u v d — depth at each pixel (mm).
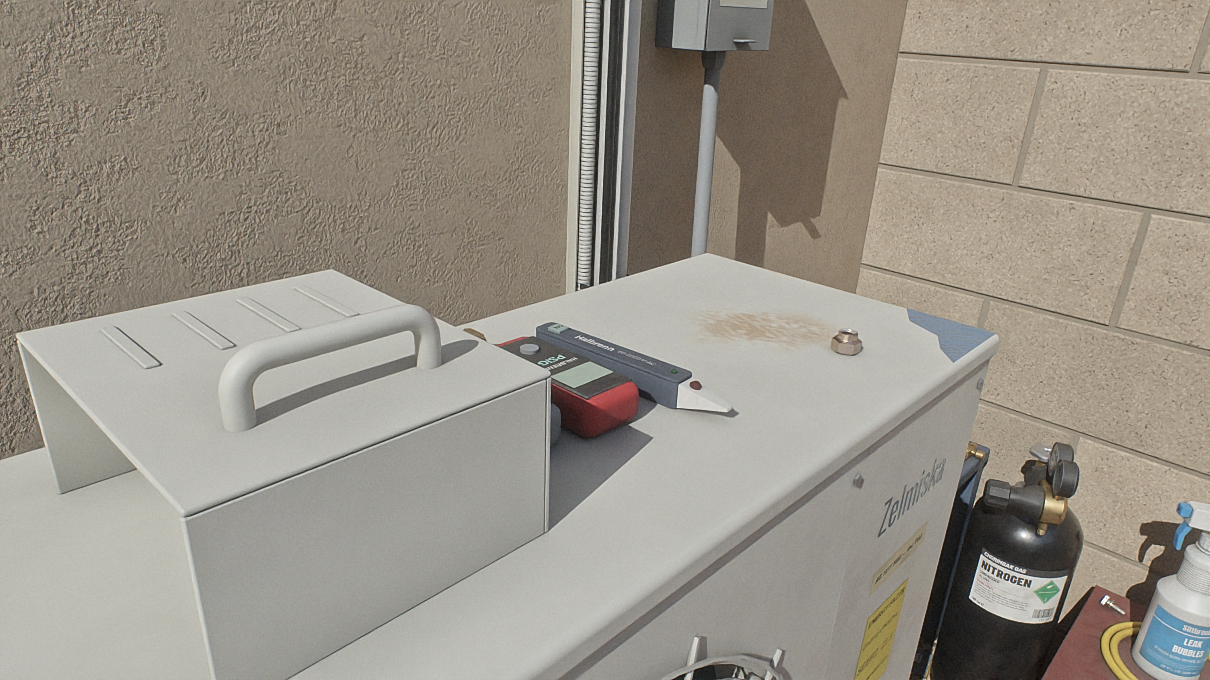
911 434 555
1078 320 1377
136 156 606
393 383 320
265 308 386
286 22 657
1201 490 1314
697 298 683
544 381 337
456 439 309
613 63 866
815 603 514
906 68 1462
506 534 348
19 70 540
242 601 261
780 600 467
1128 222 1286
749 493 408
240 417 278
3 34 529
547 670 301
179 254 650
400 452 290
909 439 555
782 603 471
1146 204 1263
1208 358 1261
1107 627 1331
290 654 281
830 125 1366
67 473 380
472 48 795
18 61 539
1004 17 1332
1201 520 1145
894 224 1553
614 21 849
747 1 962
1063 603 1384
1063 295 1379
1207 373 1267
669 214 1111
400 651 299
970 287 1483
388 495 292
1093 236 1325
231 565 254
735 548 401
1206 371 1267
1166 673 1217
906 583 665
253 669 272
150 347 342
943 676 1503
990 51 1359
